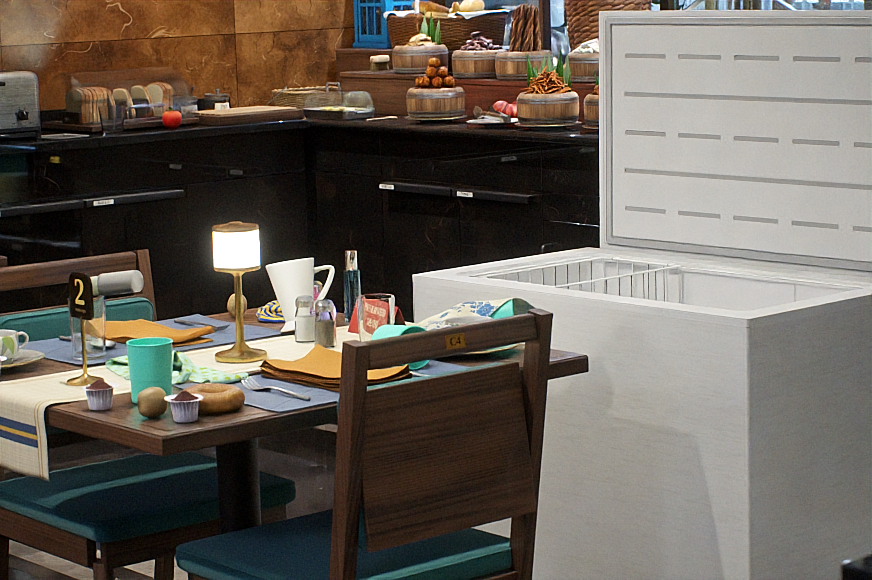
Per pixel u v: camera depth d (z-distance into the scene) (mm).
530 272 4627
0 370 3799
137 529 3966
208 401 3445
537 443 3626
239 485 3930
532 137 6367
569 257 4797
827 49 4411
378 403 3420
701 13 4648
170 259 6911
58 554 4061
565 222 6373
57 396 3633
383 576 3527
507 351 3934
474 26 7328
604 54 4869
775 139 4534
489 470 3559
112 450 6661
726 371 3956
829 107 4422
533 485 3619
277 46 7622
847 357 4109
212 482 4168
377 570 3549
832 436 4101
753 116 4569
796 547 4059
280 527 3826
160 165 6853
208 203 6984
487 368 3566
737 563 3993
